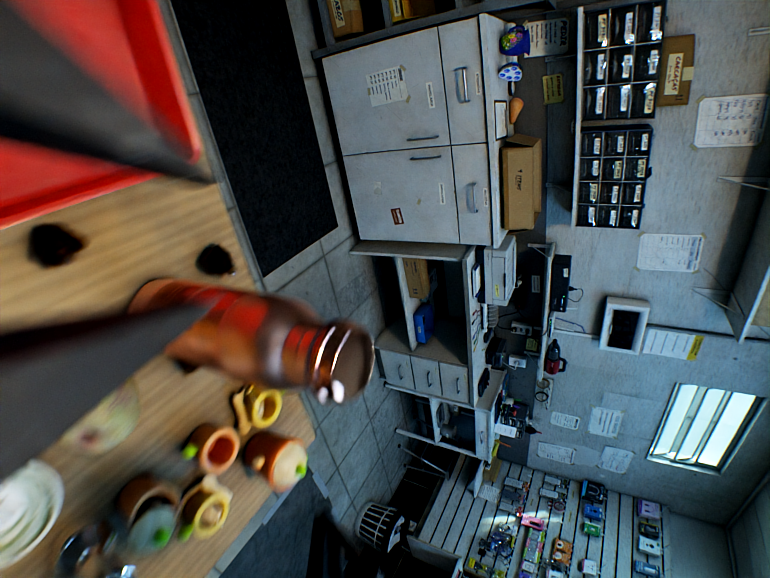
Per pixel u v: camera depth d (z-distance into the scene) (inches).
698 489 90.73
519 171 60.43
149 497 13.97
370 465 108.51
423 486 127.61
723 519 91.24
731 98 49.74
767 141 49.99
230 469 18.87
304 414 23.99
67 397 2.13
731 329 67.10
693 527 94.62
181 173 3.04
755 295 54.00
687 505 95.49
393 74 60.01
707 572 84.26
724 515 90.39
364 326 96.17
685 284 67.95
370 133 68.41
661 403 84.03
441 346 94.32
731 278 62.73
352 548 8.78
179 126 12.95
